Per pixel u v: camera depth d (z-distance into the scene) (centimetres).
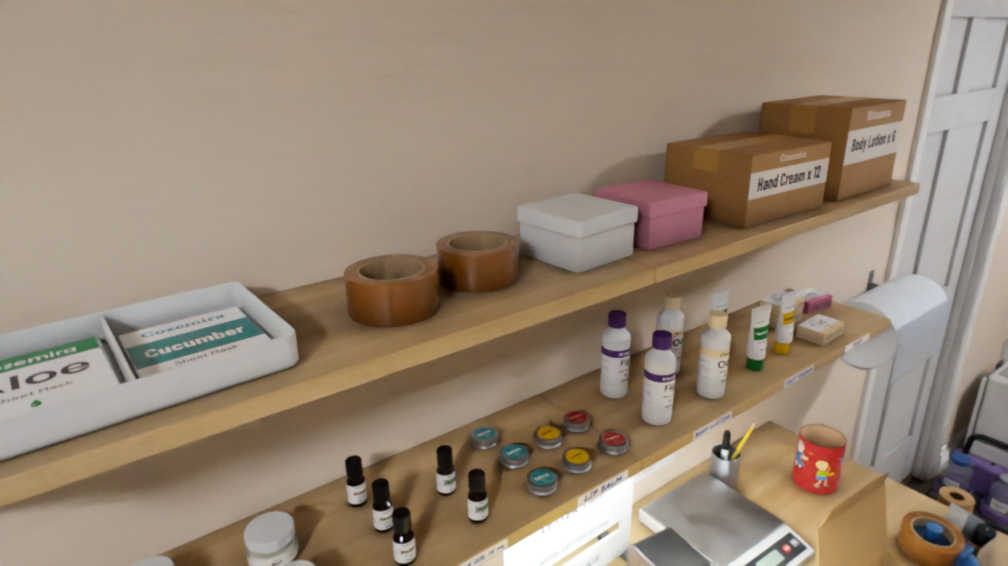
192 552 77.9
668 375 98.2
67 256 63.9
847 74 145.6
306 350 62.7
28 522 68.3
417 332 66.1
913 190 126.4
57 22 58.5
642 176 112.7
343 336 65.5
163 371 51.9
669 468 145.2
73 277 64.7
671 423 102.1
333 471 90.1
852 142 111.9
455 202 90.3
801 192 106.0
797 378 117.5
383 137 81.0
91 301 66.2
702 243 92.9
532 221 85.5
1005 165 230.5
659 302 125.8
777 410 170.8
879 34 149.5
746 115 126.5
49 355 59.6
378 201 83.0
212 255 72.3
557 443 96.1
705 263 89.6
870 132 115.1
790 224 101.4
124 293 67.9
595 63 99.0
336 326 67.9
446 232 90.7
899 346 149.7
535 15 89.9
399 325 67.6
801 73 134.2
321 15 72.4
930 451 273.9
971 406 290.9
